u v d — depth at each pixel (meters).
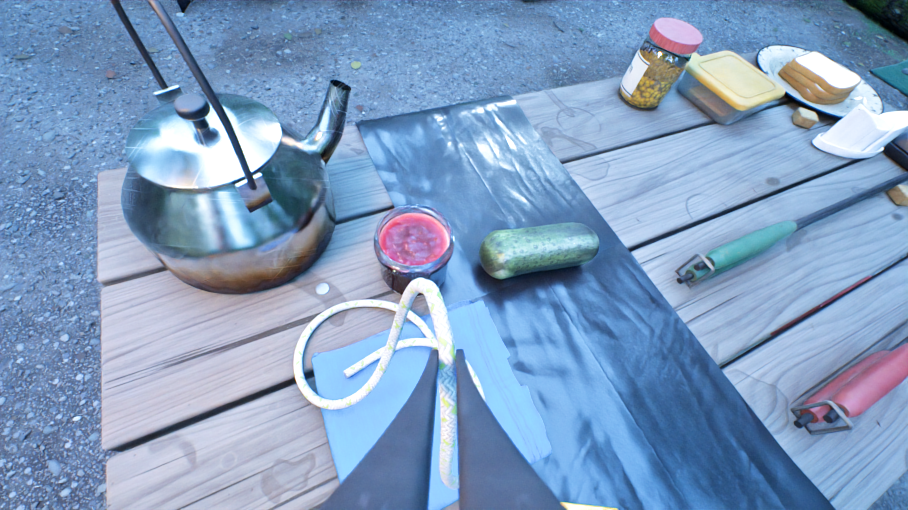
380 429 0.330
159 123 0.318
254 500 0.302
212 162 0.307
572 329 0.420
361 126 0.546
